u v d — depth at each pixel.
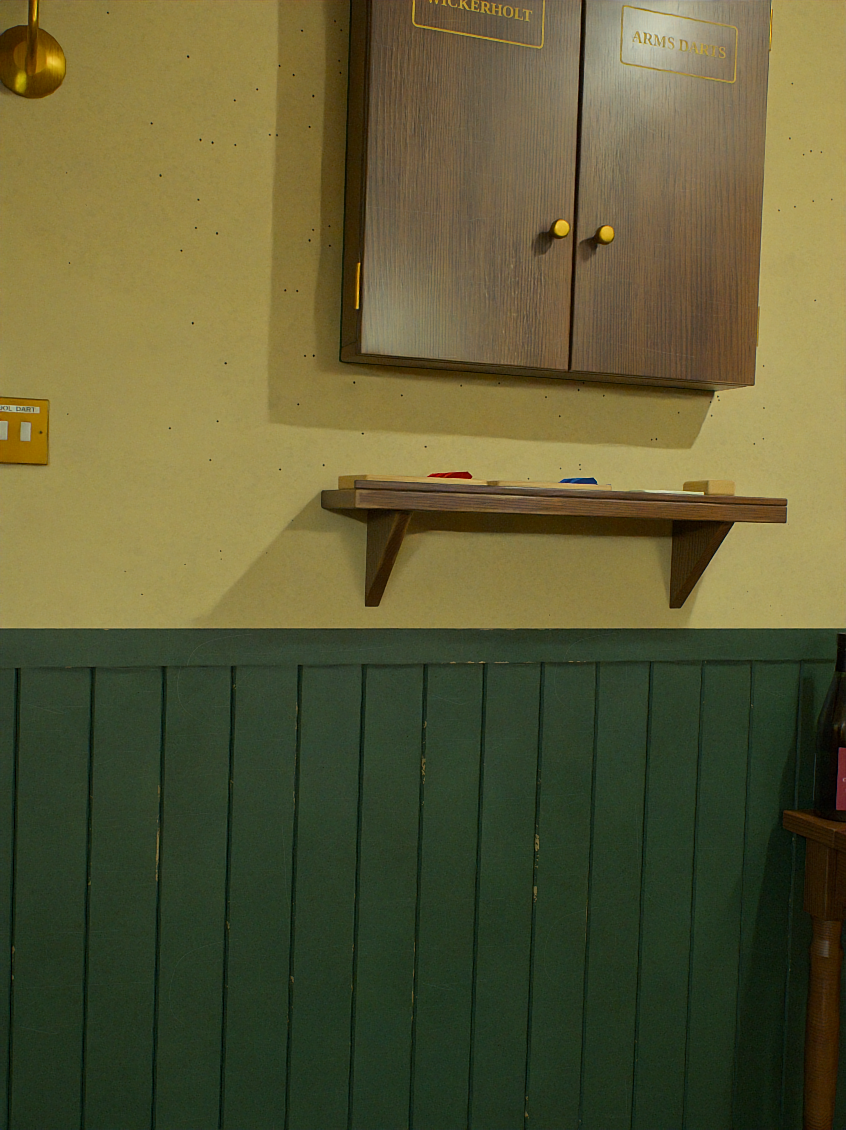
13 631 1.575
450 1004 1.820
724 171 1.793
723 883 1.976
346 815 1.750
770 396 1.962
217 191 1.645
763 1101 2.023
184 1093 1.688
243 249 1.661
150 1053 1.669
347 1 1.694
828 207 1.984
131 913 1.651
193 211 1.636
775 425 1.968
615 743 1.896
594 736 1.887
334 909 1.750
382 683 1.759
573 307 1.721
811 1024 1.951
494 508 1.622
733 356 1.813
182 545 1.651
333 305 1.708
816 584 2.010
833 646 2.019
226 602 1.675
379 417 1.738
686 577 1.868
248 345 1.669
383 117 1.612
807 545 2.000
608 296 1.737
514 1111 1.865
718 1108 1.993
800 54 1.952
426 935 1.801
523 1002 1.861
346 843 1.752
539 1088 1.877
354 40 1.667
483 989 1.837
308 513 1.709
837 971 1.941
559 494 1.654
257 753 1.700
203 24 1.629
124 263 1.608
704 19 1.770
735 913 1.986
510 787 1.837
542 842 1.859
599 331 1.735
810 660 2.013
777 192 1.949
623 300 1.746
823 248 1.984
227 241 1.653
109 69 1.590
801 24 1.950
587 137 1.715
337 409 1.717
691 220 1.778
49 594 1.595
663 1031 1.950
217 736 1.681
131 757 1.642
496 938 1.841
